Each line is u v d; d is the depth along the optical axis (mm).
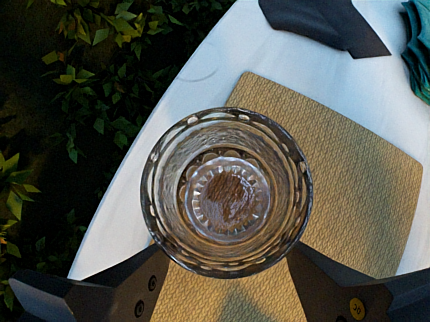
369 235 181
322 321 68
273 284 175
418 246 175
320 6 251
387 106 216
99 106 379
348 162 199
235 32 246
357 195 191
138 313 74
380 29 249
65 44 302
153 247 100
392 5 269
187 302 174
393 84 223
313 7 250
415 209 183
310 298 80
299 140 206
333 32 224
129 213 198
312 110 214
